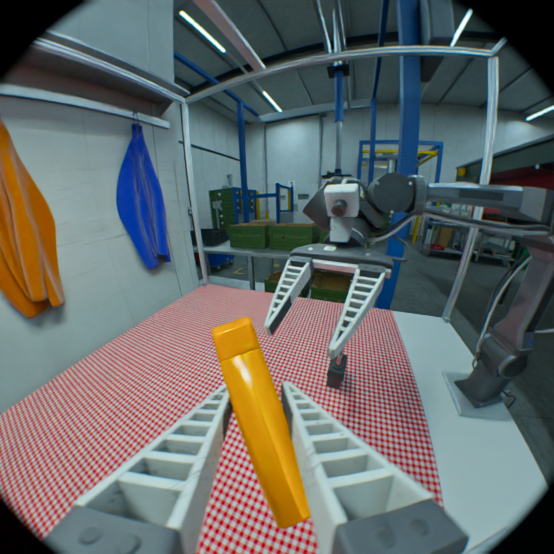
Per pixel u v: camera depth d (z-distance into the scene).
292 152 8.749
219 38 3.281
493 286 2.466
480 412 0.278
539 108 3.331
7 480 0.156
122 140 0.771
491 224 0.178
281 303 0.182
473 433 0.254
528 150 1.062
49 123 0.470
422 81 0.737
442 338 0.522
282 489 0.077
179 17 2.467
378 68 1.704
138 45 0.640
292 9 2.519
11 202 0.386
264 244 1.724
